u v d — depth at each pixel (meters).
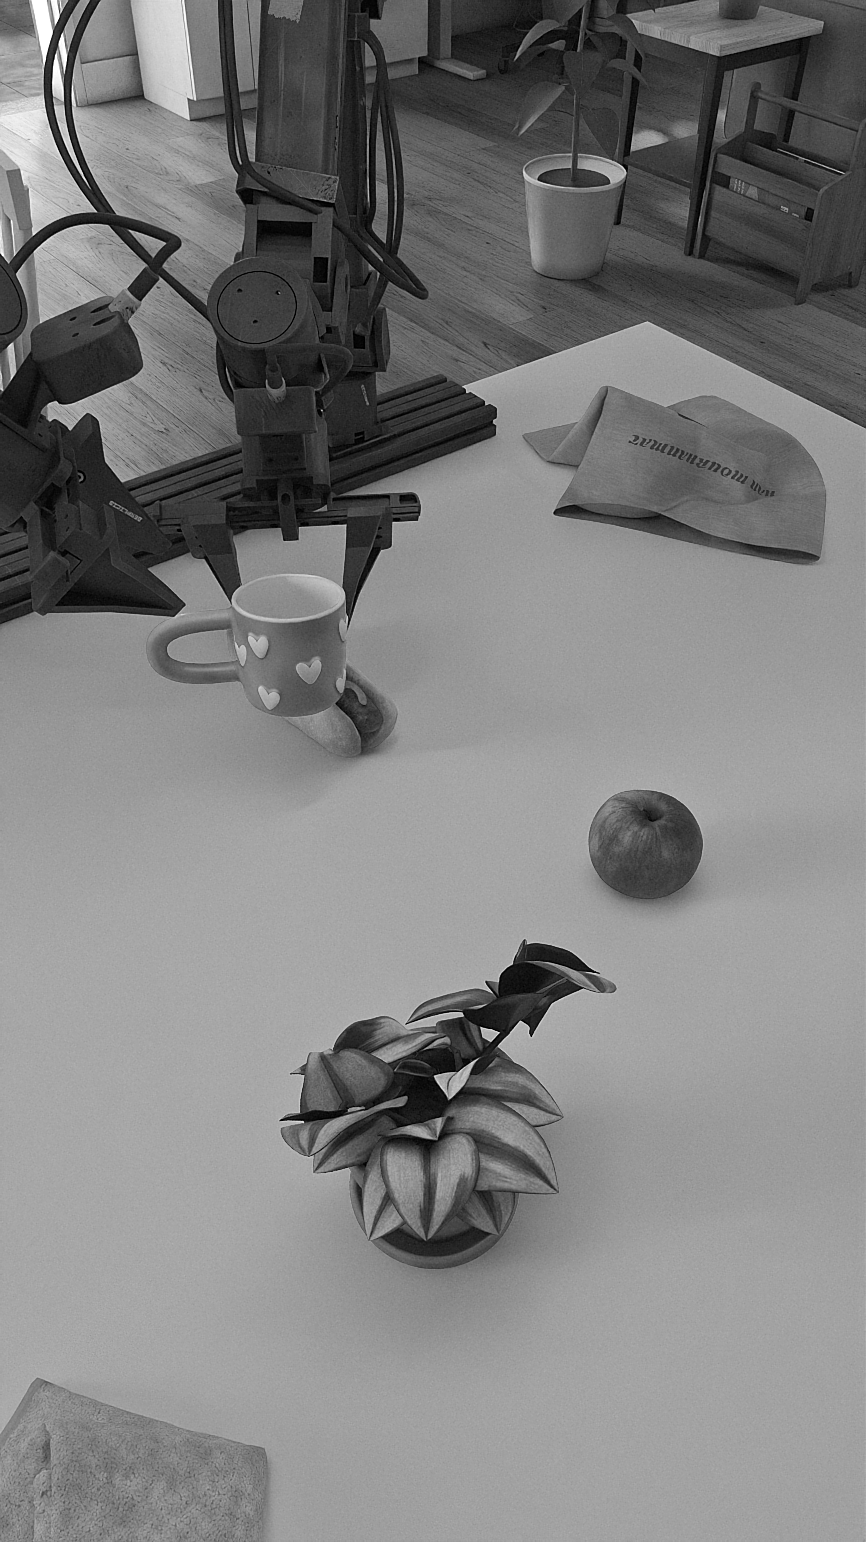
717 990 0.697
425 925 0.729
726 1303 0.568
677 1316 0.564
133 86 4.608
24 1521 0.476
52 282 3.360
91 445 0.672
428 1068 0.545
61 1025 0.675
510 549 1.022
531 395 1.222
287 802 0.803
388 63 4.785
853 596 0.978
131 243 0.764
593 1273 0.578
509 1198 0.516
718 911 0.740
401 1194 0.491
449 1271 0.578
